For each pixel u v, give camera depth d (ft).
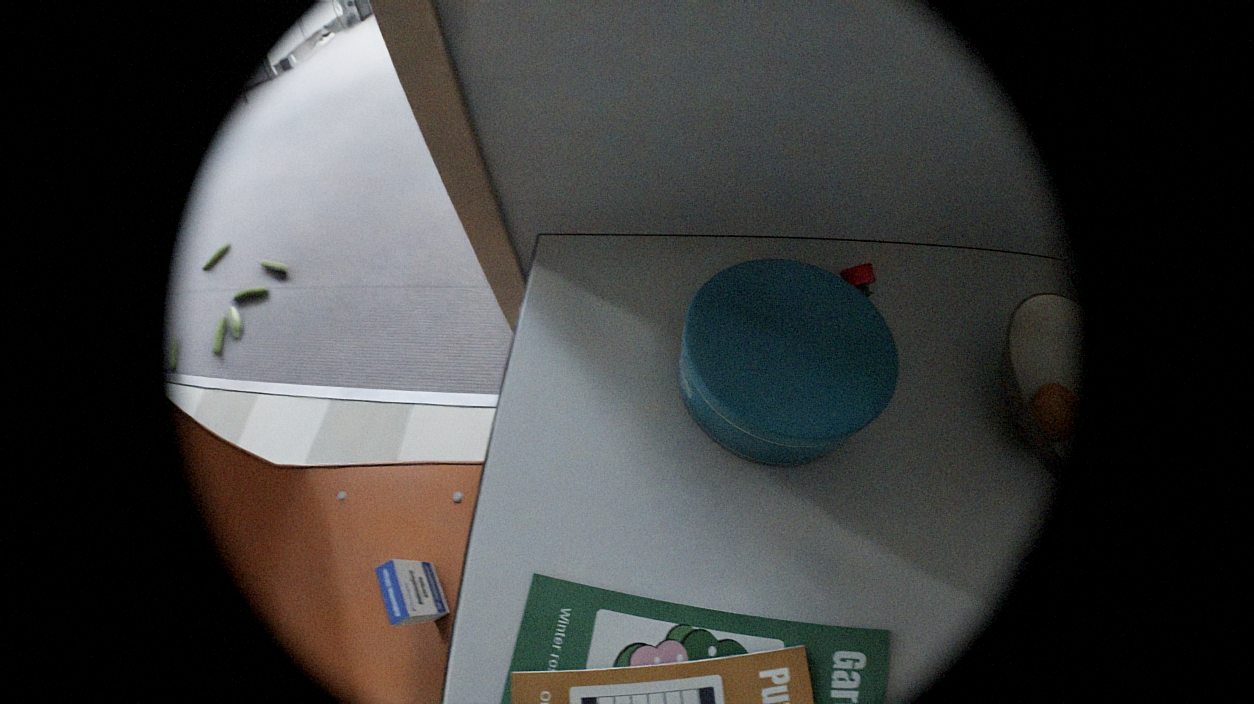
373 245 5.229
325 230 5.476
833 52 1.116
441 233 5.285
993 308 1.388
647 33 1.120
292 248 5.311
